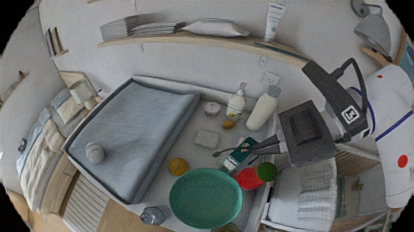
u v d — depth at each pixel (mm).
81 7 265
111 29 328
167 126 476
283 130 203
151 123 519
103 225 638
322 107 485
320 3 157
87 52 634
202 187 388
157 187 376
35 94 742
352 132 71
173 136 466
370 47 151
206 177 399
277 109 610
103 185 318
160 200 345
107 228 628
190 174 371
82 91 792
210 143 489
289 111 212
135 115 546
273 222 656
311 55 333
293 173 808
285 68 424
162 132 460
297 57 247
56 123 902
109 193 323
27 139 534
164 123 494
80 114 977
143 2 311
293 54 258
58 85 1220
